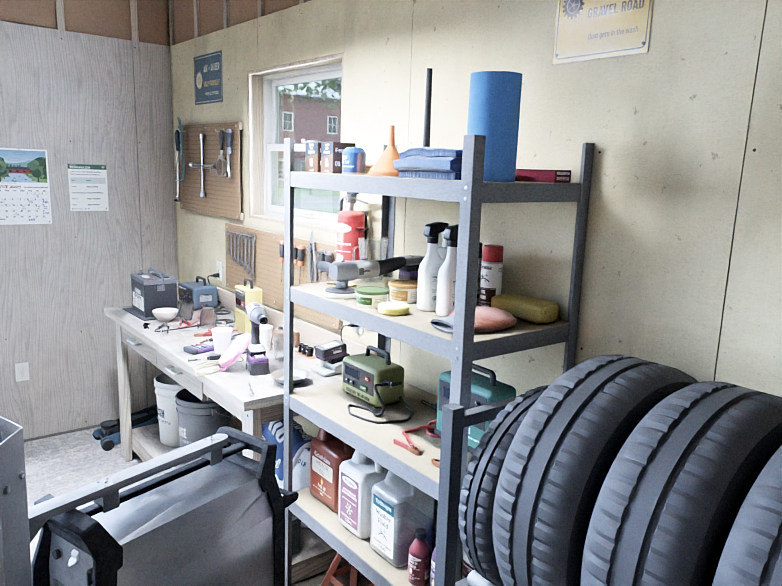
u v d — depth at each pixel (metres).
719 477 1.103
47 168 3.933
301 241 3.104
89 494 1.709
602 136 1.810
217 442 2.038
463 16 2.182
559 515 1.250
